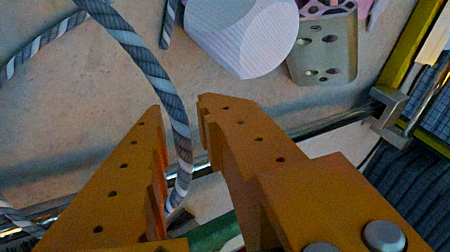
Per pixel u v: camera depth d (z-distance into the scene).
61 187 0.220
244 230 0.081
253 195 0.063
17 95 0.167
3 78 0.151
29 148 0.188
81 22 0.166
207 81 0.250
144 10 0.185
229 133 0.088
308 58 0.270
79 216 0.066
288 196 0.054
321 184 0.055
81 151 0.214
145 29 0.192
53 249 0.059
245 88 0.284
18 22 0.148
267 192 0.055
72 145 0.207
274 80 0.304
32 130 0.183
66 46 0.169
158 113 0.103
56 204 0.184
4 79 0.152
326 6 0.230
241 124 0.092
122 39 0.084
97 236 0.061
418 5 0.399
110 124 0.216
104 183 0.075
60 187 0.220
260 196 0.058
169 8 0.188
